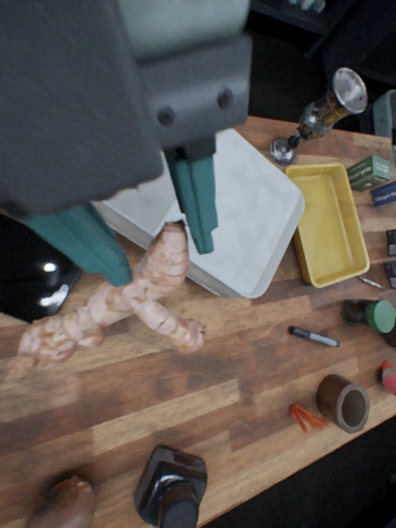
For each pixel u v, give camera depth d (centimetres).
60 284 30.2
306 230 47.9
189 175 8.5
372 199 57.3
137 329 34.0
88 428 30.5
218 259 28.0
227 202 28.9
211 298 38.8
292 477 134.3
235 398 38.5
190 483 29.8
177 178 8.6
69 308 31.1
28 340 14.5
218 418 37.0
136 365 33.4
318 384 45.1
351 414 44.0
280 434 40.8
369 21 147.5
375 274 54.7
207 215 10.6
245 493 37.3
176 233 12.3
